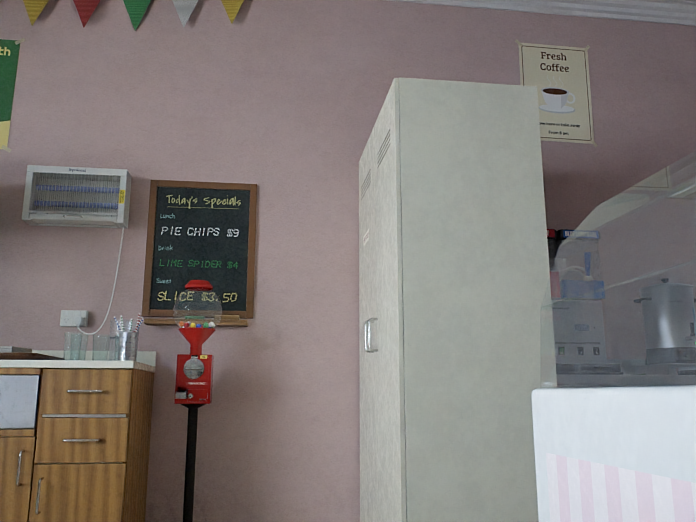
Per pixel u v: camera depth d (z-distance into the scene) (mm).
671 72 3740
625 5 3729
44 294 3013
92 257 3078
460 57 3573
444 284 2305
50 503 2360
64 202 3058
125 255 3101
